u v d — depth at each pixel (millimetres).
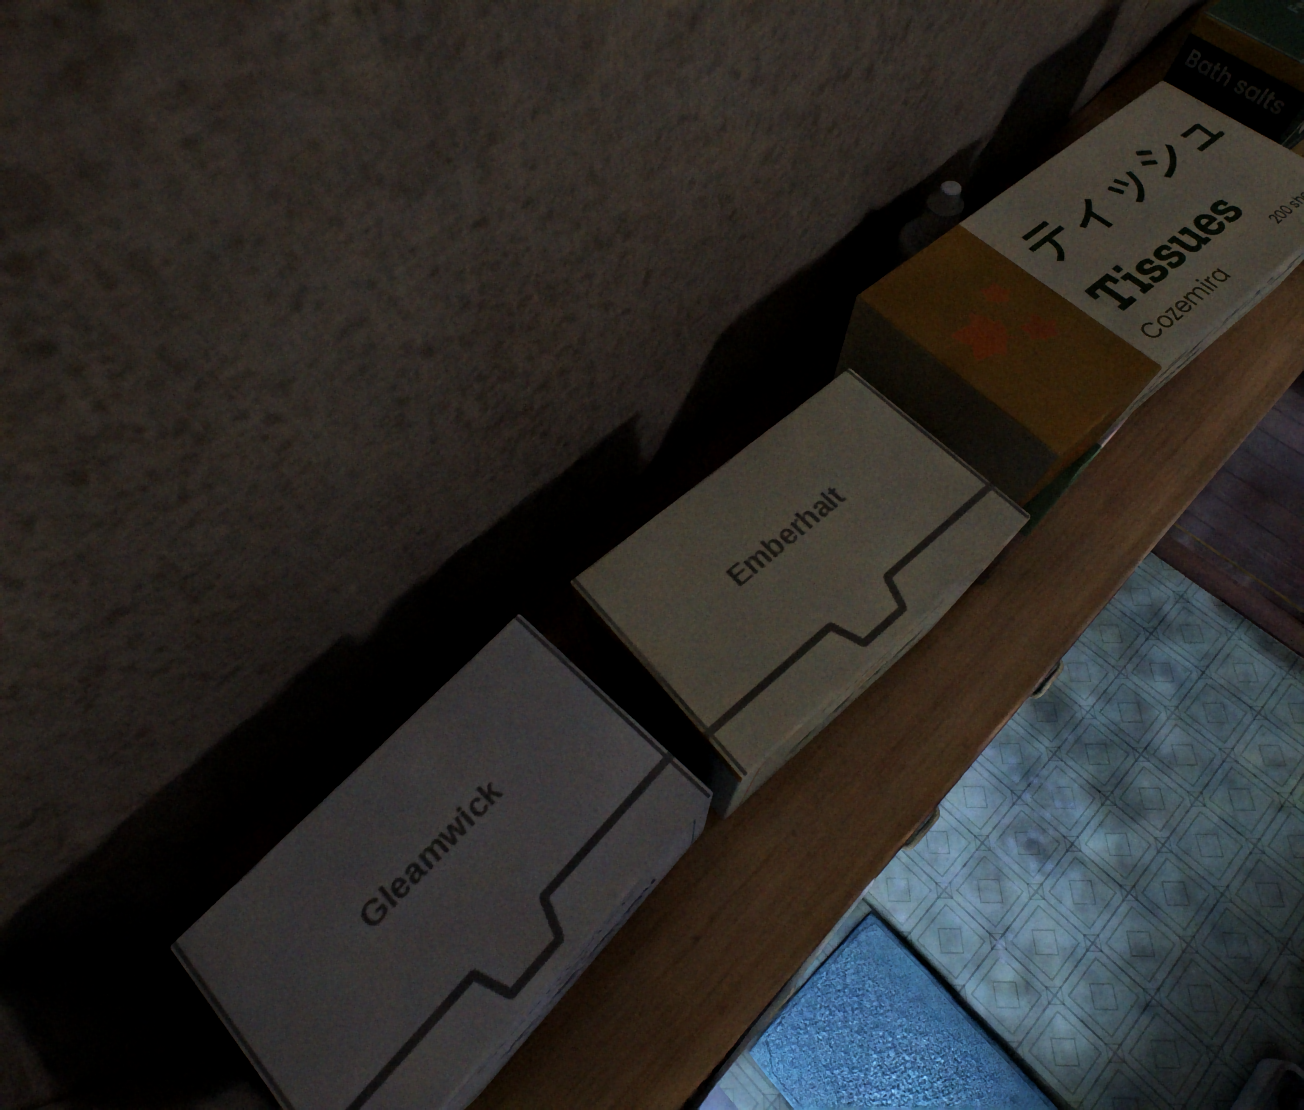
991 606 405
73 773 263
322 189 189
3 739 231
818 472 293
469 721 257
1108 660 1978
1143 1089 1592
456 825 243
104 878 318
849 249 438
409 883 237
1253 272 340
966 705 383
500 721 257
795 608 270
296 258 196
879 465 293
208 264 181
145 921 367
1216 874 1758
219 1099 343
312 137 178
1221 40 387
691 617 270
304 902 235
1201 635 1997
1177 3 569
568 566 424
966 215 525
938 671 391
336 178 189
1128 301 335
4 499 183
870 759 374
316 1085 215
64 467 188
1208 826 1801
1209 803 1823
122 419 191
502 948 228
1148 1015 1647
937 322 334
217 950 231
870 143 373
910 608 268
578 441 361
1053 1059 1620
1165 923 1720
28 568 199
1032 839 1804
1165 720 1908
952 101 407
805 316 456
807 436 300
